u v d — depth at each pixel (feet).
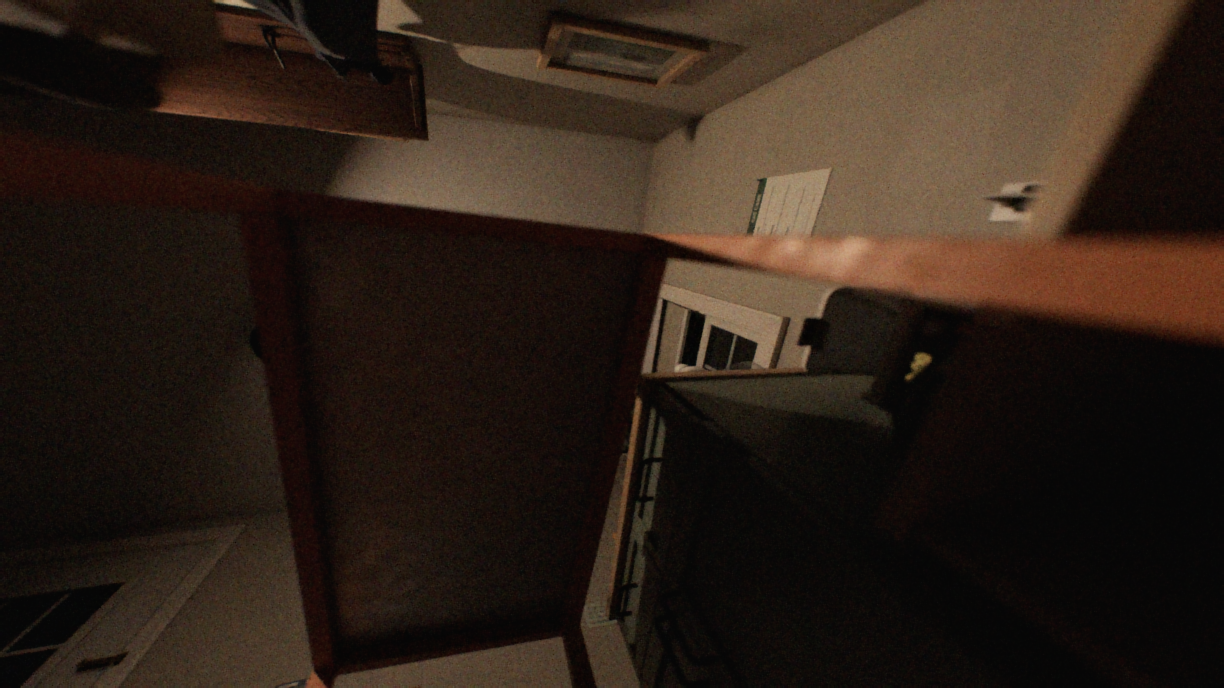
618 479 8.094
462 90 4.239
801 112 3.248
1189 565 0.949
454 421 2.025
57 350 5.221
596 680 4.591
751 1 2.421
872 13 2.474
